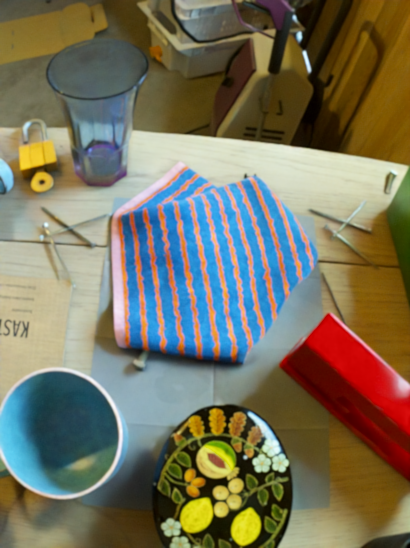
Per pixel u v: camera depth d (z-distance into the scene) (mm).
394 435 325
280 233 431
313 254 428
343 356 333
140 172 474
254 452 308
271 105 1216
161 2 1693
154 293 404
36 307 386
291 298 430
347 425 374
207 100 1779
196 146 501
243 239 427
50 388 321
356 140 1276
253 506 288
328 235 471
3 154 463
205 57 1743
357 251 463
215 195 442
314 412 382
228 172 490
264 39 1189
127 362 381
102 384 369
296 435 371
